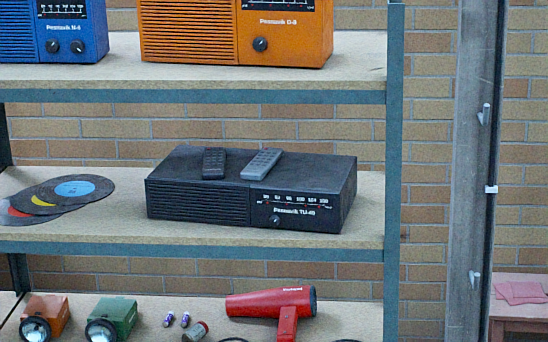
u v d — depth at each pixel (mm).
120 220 1953
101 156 3440
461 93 1275
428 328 3560
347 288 3534
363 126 3287
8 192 2105
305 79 1730
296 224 1872
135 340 2161
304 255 1859
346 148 3324
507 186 3311
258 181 1889
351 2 3128
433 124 3256
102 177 2164
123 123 3382
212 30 1804
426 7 3107
